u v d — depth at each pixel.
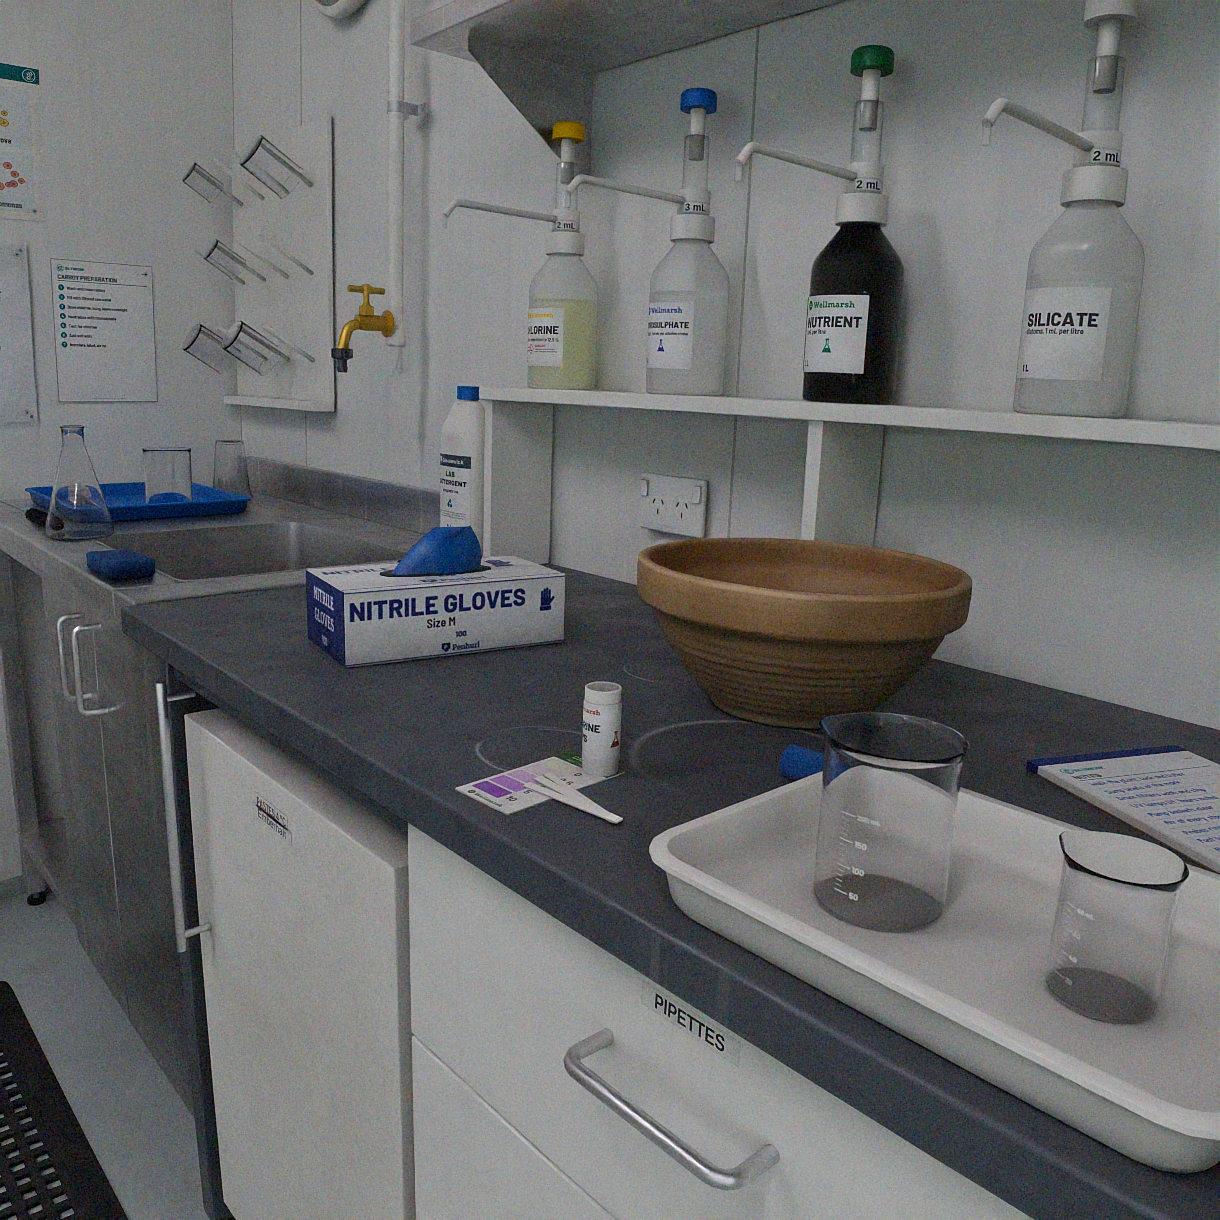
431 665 0.968
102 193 2.069
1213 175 0.815
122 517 1.797
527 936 0.655
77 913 1.787
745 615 0.744
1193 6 0.806
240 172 2.175
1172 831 0.629
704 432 1.280
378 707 0.839
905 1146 0.447
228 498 2.031
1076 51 0.883
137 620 1.111
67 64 1.974
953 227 0.995
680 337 1.146
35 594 2.133
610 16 1.123
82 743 1.586
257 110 2.124
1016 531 0.987
